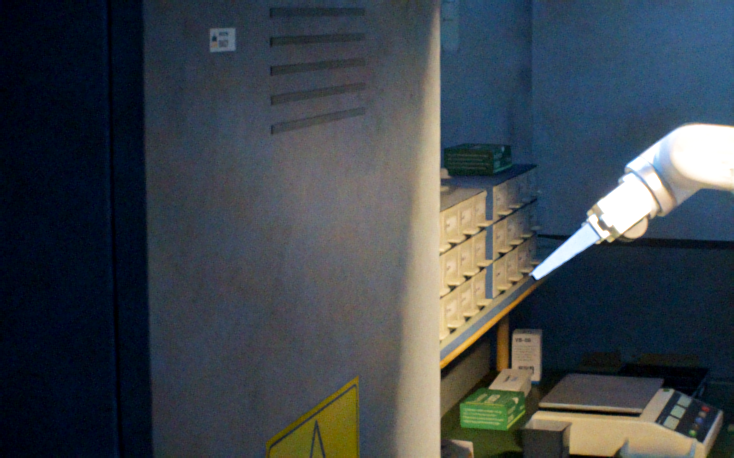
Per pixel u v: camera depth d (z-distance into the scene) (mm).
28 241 859
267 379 1028
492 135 3925
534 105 4396
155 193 852
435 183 1425
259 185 1003
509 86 4098
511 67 4114
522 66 4248
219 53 931
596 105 4355
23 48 845
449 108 3502
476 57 3733
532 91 4390
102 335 856
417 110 1358
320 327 1129
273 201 1028
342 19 1152
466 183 3044
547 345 4477
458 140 3592
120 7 830
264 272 1017
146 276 847
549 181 4414
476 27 3723
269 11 1008
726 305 4344
